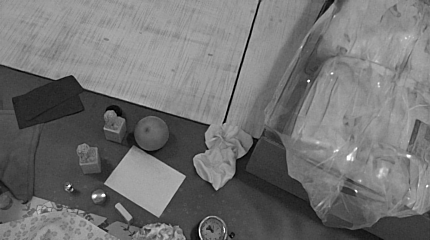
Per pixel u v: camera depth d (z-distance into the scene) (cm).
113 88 91.5
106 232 76.4
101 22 99.9
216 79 95.8
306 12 109.2
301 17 108.1
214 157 84.6
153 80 93.7
